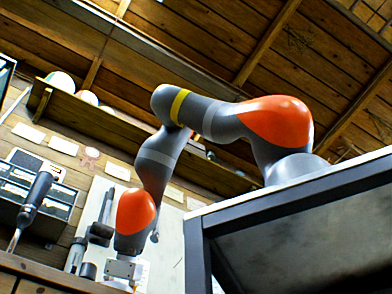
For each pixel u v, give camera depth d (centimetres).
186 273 51.7
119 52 206.7
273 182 75.3
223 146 270.5
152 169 109.3
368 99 244.3
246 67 228.5
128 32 199.8
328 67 240.1
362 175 51.9
